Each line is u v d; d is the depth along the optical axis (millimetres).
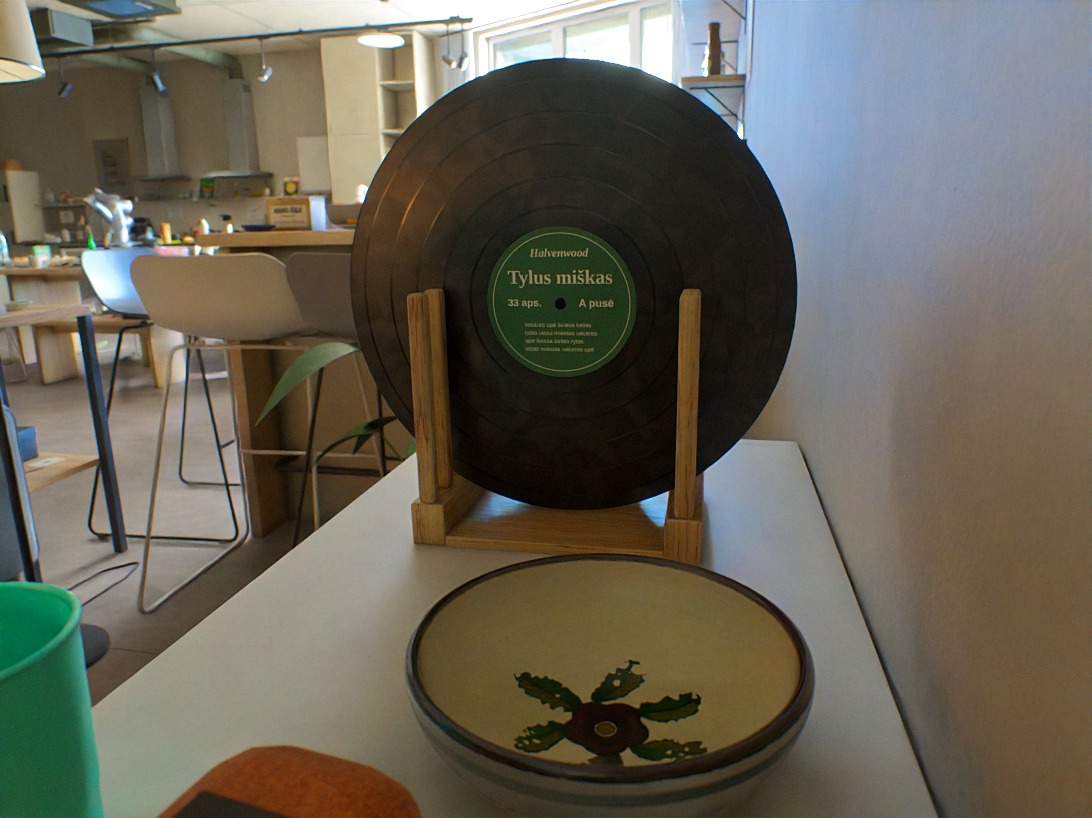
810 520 547
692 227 469
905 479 353
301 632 407
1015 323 231
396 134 8282
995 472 244
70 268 5448
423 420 495
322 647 393
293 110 8853
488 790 246
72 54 7182
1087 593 182
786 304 472
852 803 280
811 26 753
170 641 1907
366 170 8225
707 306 482
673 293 484
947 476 292
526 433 535
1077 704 184
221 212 9339
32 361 6005
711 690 323
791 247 461
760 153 1521
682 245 474
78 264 5550
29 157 9730
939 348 307
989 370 252
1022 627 218
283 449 2633
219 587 2193
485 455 547
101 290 2449
